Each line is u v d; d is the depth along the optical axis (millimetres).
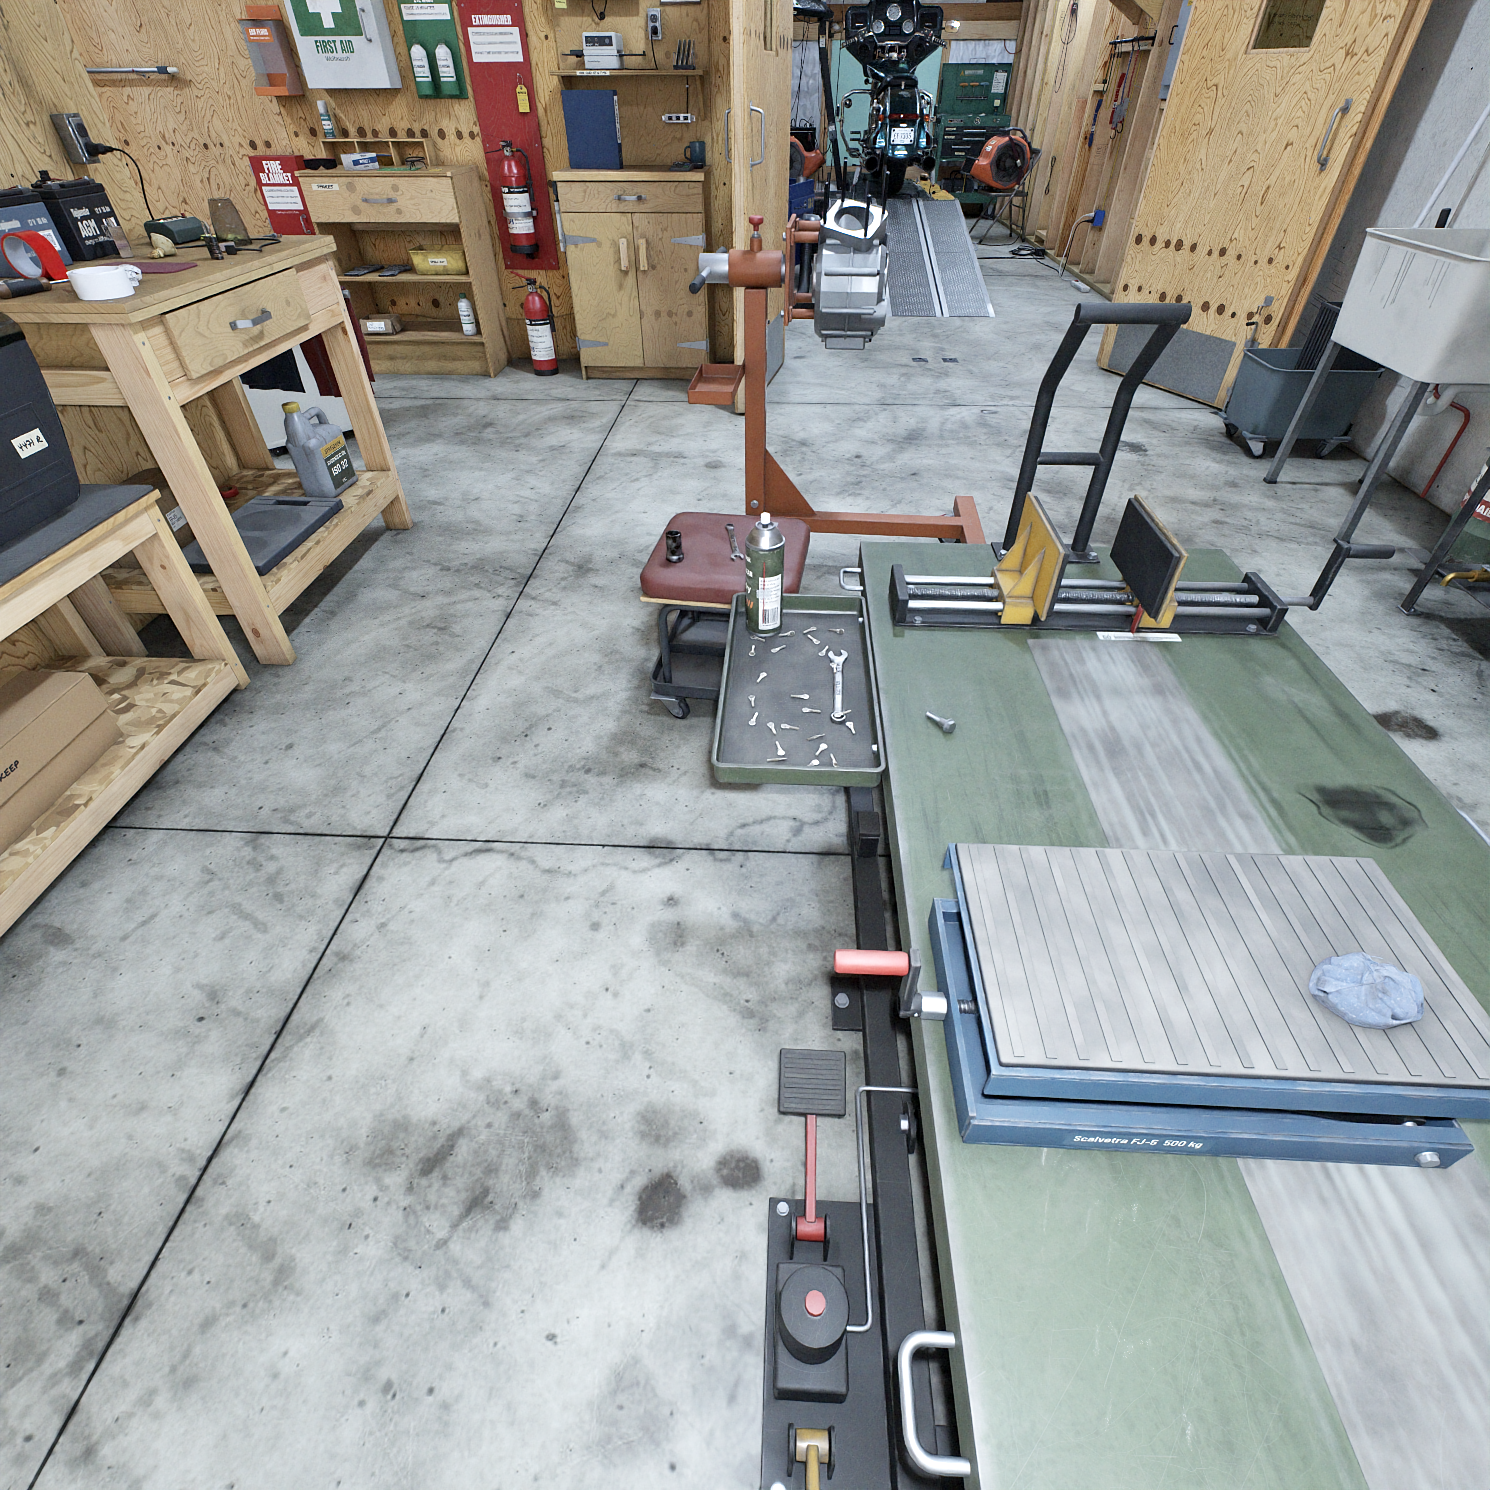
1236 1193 624
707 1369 971
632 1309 1019
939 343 4767
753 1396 951
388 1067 1270
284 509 2337
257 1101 1228
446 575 2538
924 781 993
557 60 3639
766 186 3450
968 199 8898
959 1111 659
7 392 1473
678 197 3623
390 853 1623
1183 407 3821
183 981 1393
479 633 2270
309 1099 1230
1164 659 1200
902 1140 1121
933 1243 1075
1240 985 617
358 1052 1290
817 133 8986
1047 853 723
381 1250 1071
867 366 4386
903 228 6250
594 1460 907
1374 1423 517
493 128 3810
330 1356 982
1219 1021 594
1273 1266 586
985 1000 617
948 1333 576
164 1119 1207
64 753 1620
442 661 2161
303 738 1908
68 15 3625
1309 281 3324
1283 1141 620
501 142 3746
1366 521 2829
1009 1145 652
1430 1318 560
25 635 1928
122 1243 1078
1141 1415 521
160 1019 1336
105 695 1880
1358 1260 588
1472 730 1920
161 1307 1022
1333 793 973
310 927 1481
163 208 4115
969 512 2481
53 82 1955
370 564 2598
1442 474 2886
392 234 4139
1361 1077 561
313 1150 1171
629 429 3601
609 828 1675
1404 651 2186
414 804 1733
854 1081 1250
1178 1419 519
